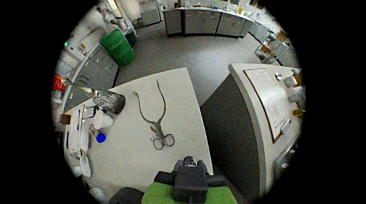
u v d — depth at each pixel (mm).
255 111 165
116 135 173
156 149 157
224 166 368
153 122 178
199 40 1767
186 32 1713
